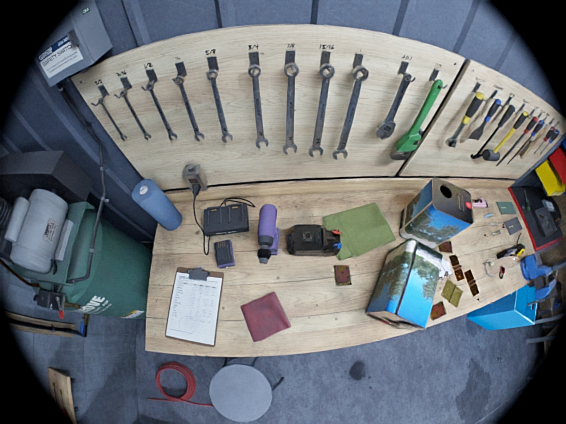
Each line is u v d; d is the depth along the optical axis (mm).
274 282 849
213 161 779
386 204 1028
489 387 1122
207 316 771
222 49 414
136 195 713
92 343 944
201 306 789
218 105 518
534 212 997
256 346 728
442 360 1345
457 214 675
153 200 735
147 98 493
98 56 305
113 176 804
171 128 609
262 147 741
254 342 735
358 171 908
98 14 249
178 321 754
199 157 750
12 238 316
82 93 408
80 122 524
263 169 854
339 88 541
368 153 802
